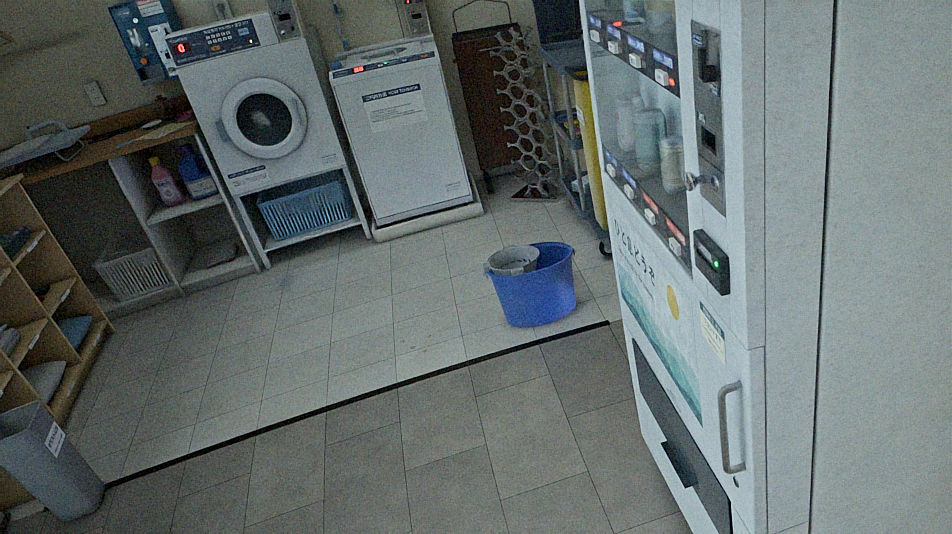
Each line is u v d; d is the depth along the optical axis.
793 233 0.915
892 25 0.761
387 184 3.265
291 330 2.823
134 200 2.682
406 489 2.143
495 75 3.243
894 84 0.821
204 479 2.146
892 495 1.459
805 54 0.742
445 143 3.281
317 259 3.320
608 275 3.113
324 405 2.441
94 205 2.909
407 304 2.955
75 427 2.341
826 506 1.374
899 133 0.877
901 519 1.540
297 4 2.610
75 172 2.760
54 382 2.350
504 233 3.452
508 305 2.722
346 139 3.305
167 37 2.332
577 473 2.215
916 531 1.607
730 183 0.864
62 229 2.882
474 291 3.024
